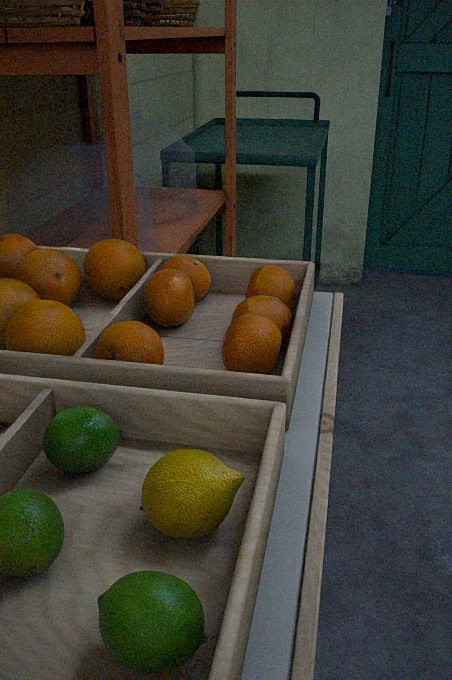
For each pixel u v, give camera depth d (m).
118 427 0.466
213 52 1.629
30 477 0.461
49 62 0.863
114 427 0.460
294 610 0.362
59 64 0.861
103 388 0.492
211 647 0.333
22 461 0.459
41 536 0.360
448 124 2.998
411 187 3.163
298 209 3.079
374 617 1.393
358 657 1.302
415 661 1.291
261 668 0.328
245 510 0.429
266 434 0.479
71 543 0.401
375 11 2.634
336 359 0.635
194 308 0.738
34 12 0.888
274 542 0.410
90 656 0.328
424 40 2.840
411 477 1.832
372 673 1.268
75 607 0.356
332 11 2.666
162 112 2.478
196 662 0.324
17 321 0.562
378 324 2.779
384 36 2.863
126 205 0.931
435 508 1.712
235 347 0.554
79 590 0.367
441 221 3.209
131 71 2.099
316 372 0.612
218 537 0.406
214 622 0.347
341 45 2.719
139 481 0.457
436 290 3.136
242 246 3.220
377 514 1.694
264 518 0.374
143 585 0.311
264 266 0.689
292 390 0.531
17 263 0.745
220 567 0.383
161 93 2.444
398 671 1.271
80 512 0.428
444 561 1.539
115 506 0.433
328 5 2.659
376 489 1.786
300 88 2.831
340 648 1.322
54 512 0.375
